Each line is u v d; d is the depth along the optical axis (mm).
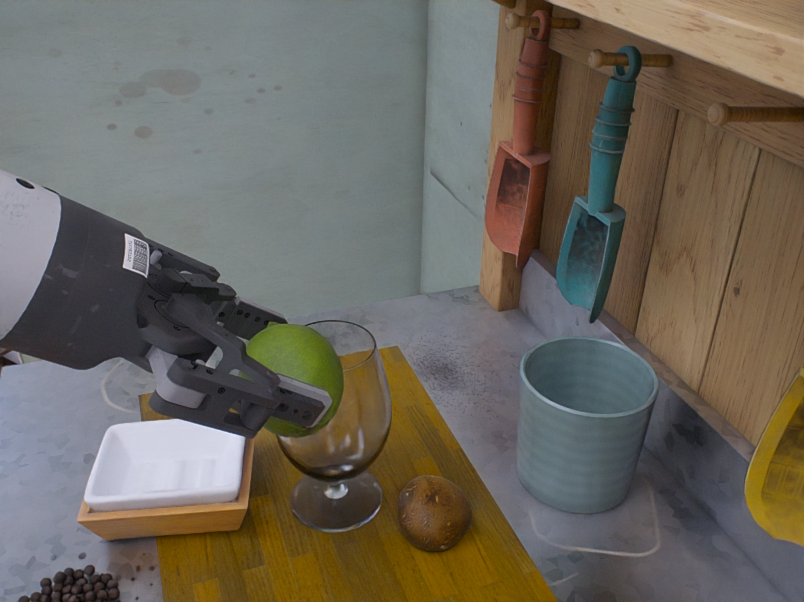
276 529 619
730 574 590
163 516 585
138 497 581
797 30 302
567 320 809
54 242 341
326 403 434
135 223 1150
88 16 999
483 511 638
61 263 342
